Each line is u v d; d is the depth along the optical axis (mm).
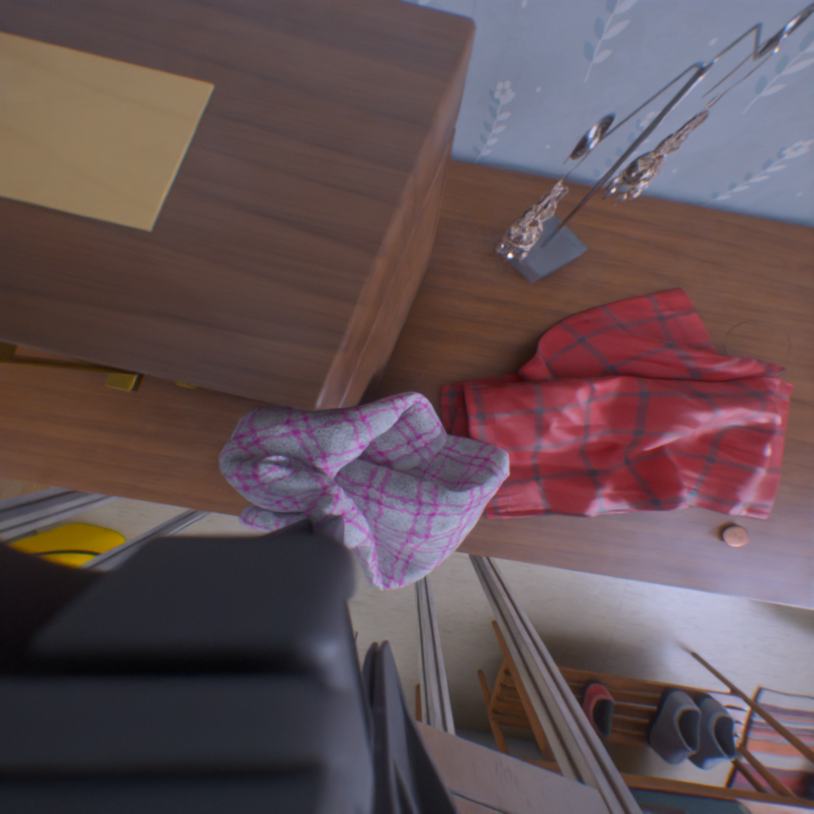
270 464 109
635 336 188
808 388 212
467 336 207
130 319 70
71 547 901
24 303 70
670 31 133
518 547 205
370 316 88
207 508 201
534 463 203
